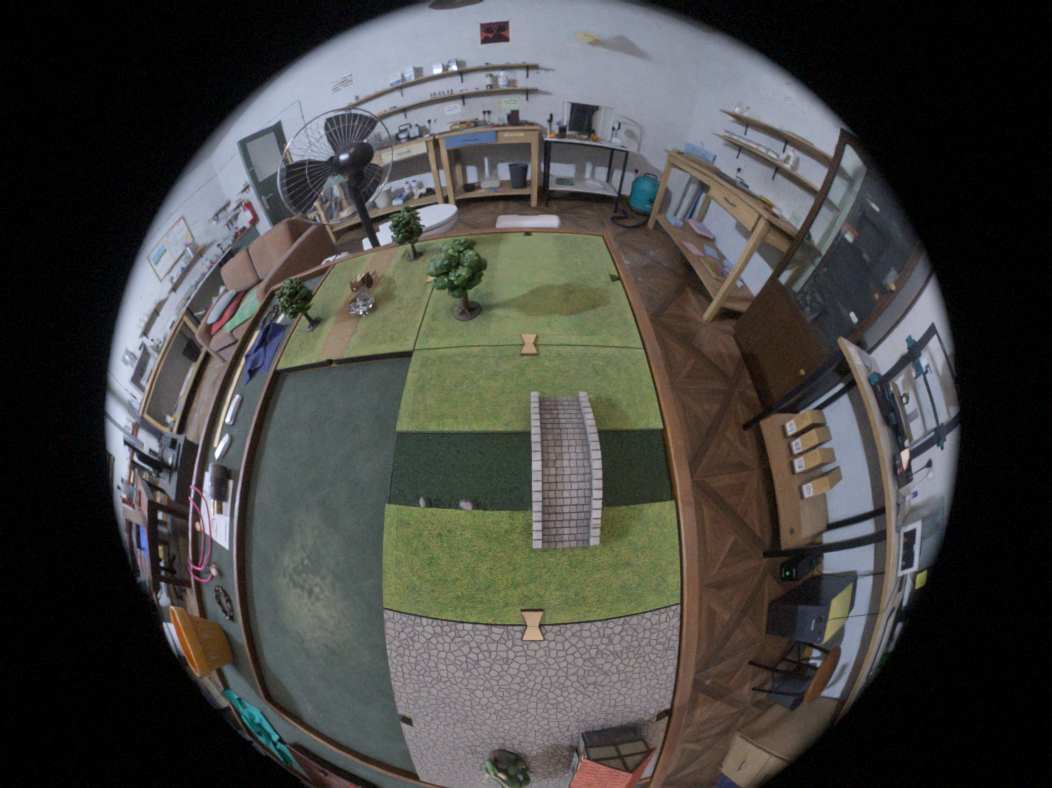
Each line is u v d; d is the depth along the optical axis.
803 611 0.481
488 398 0.282
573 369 0.299
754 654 0.610
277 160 0.820
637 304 0.348
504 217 0.762
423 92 0.953
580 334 0.321
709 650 0.678
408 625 0.183
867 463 0.522
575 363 0.302
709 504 0.967
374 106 0.918
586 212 2.016
